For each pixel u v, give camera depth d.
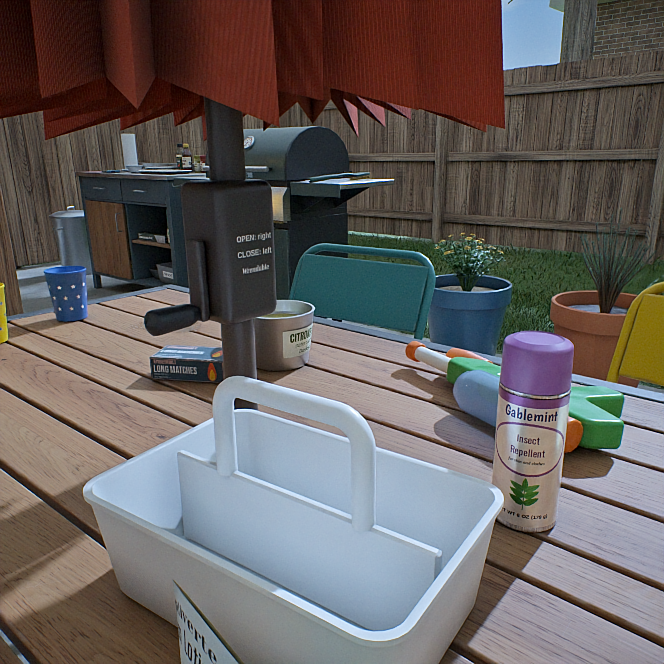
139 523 0.394
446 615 0.371
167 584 0.406
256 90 0.368
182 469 0.494
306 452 0.525
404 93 0.431
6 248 1.928
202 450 0.530
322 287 1.638
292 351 0.904
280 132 3.242
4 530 0.542
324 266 1.649
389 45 0.427
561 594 0.459
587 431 0.641
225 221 0.601
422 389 0.840
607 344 2.408
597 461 0.644
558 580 0.470
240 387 0.424
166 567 0.398
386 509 0.485
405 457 0.472
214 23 0.394
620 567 0.486
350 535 0.402
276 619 0.343
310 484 0.527
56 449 0.686
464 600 0.403
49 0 0.412
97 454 0.673
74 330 1.141
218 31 0.392
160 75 0.467
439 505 0.456
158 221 4.553
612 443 0.644
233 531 0.475
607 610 0.441
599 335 2.405
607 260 2.486
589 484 0.601
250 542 0.466
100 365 0.952
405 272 1.512
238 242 0.616
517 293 4.477
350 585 0.414
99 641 0.419
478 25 0.468
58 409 0.792
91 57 0.462
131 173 4.235
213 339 1.076
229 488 0.465
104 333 1.120
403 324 1.487
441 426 0.728
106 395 0.835
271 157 3.163
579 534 0.525
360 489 0.382
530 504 0.517
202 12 0.404
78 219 5.237
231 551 0.483
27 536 0.533
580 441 0.648
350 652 0.312
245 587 0.350
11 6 0.442
